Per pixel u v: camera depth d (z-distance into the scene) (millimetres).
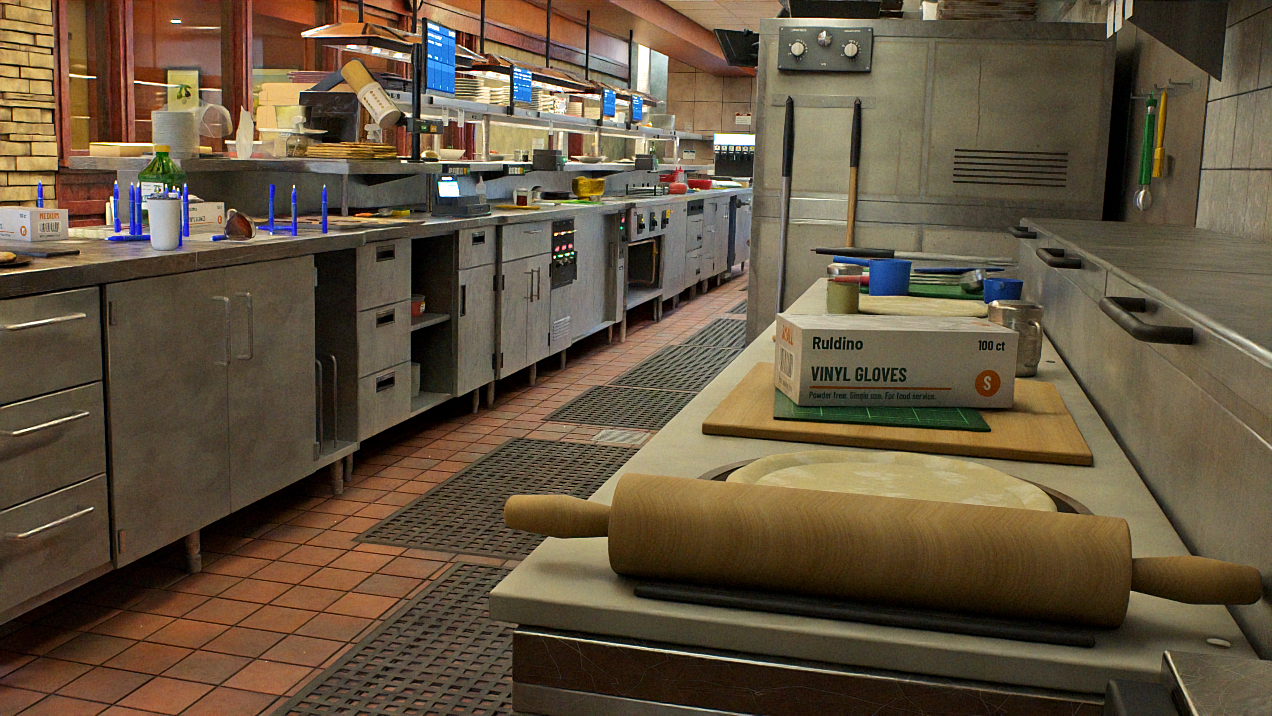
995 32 3774
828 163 3955
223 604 3147
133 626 2976
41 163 6128
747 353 1755
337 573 3413
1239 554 772
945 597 734
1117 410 1295
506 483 4402
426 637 2971
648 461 1110
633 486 786
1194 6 2565
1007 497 992
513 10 12886
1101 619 717
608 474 4590
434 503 4131
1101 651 698
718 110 17141
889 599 748
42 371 2624
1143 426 1139
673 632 739
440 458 4743
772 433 1208
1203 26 2567
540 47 13737
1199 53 2576
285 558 3521
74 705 2539
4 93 5878
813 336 1289
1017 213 3839
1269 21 2257
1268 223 2187
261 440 3547
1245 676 579
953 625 718
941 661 702
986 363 1315
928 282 2640
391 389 4513
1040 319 1624
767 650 727
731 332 8489
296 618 3074
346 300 4139
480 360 5407
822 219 3990
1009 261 3607
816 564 746
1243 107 2420
